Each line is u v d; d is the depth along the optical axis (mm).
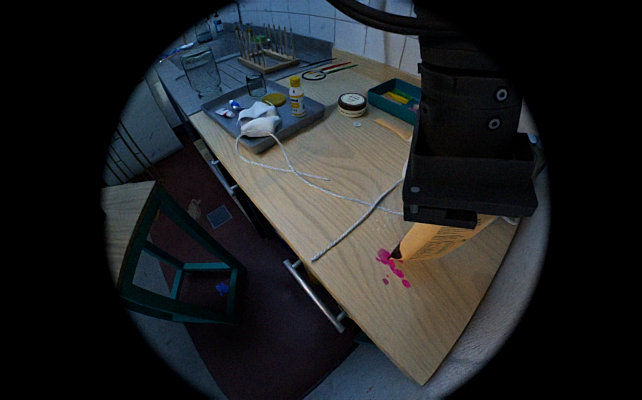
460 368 194
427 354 226
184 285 1113
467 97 80
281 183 387
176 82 706
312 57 796
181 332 962
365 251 307
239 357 914
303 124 477
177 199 1482
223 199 1481
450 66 75
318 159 425
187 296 1077
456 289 272
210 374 855
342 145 452
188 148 1839
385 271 290
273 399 810
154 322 975
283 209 352
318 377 874
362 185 384
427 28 65
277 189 378
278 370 888
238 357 914
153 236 1295
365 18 78
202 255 1226
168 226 1343
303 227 331
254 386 840
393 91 594
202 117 532
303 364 906
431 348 230
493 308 241
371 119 514
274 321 1020
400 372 319
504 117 80
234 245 1269
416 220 131
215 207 1439
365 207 354
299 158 427
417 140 111
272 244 1275
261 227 1193
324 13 648
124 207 451
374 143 457
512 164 80
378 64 614
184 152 1806
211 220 1385
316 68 719
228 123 501
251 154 435
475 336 228
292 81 437
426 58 85
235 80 693
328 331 995
